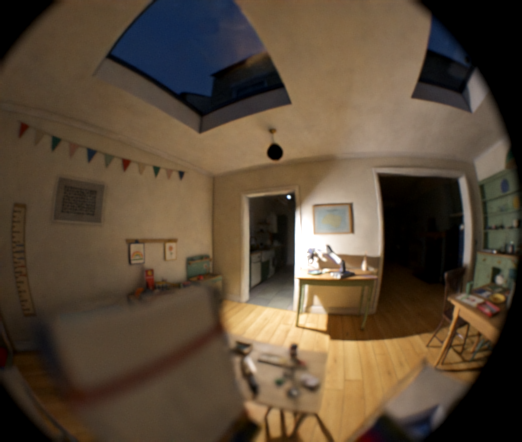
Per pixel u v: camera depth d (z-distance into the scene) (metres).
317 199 2.448
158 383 0.233
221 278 3.091
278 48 0.699
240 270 3.076
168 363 0.276
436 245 2.120
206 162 2.823
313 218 2.450
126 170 1.821
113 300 1.554
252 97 1.553
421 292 1.723
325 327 1.811
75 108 0.871
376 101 0.933
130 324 0.245
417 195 3.292
